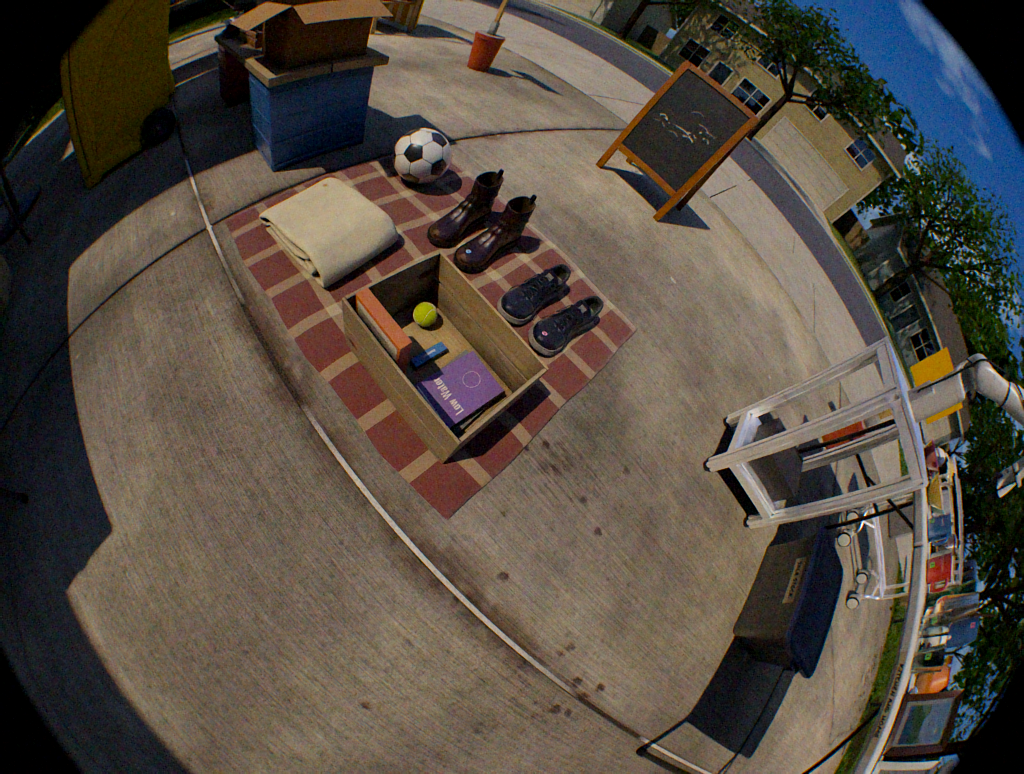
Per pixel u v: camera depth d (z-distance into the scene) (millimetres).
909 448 511
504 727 626
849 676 1182
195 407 627
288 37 476
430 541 753
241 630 506
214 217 786
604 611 833
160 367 605
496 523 824
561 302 1151
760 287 2007
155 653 361
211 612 488
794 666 690
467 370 863
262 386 718
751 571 1081
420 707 589
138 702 250
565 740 650
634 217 1599
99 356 504
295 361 772
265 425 694
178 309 666
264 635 526
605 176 1679
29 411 290
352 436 770
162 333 628
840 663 1169
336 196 880
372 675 585
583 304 1030
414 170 1002
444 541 764
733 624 967
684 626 898
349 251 844
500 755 587
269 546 609
